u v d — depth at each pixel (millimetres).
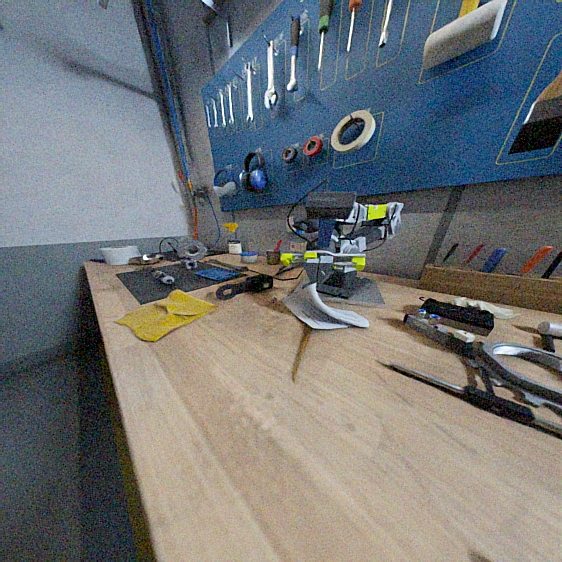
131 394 206
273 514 119
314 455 148
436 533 110
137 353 271
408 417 175
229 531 112
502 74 342
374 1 413
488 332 286
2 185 847
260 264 834
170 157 1273
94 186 1056
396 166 493
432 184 459
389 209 443
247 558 103
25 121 840
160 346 286
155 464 145
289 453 150
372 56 447
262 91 668
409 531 111
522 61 325
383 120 476
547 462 140
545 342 264
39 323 1063
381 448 151
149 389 211
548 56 308
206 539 110
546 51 308
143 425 173
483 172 399
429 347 269
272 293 489
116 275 701
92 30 895
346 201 245
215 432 166
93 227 1103
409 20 391
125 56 994
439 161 436
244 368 238
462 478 133
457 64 371
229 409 186
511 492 125
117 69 987
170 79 1001
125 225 1208
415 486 129
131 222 1226
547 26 300
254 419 176
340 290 449
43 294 1040
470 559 101
